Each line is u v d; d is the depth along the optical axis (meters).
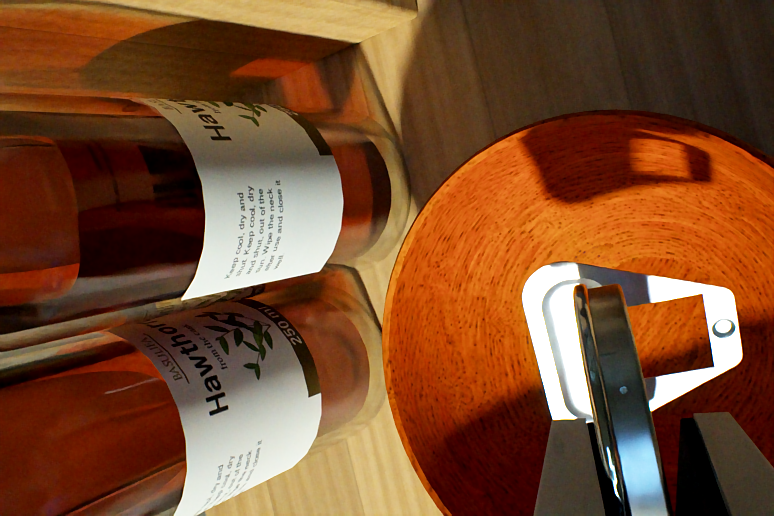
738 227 0.215
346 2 0.244
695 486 0.128
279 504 0.330
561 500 0.121
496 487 0.238
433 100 0.277
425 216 0.221
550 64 0.255
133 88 0.276
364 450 0.306
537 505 0.121
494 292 0.248
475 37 0.267
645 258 0.238
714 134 0.182
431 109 0.278
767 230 0.208
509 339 0.251
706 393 0.234
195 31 0.237
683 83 0.236
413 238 0.224
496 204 0.232
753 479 0.121
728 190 0.208
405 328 0.235
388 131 0.287
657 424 0.241
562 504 0.121
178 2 0.213
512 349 0.252
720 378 0.231
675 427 0.238
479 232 0.237
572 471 0.126
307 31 0.262
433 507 0.293
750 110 0.228
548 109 0.257
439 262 0.236
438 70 0.275
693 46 0.234
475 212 0.232
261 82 0.307
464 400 0.246
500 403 0.249
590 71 0.249
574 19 0.250
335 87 0.296
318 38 0.271
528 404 0.250
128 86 0.273
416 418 0.236
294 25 0.253
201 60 0.264
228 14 0.230
